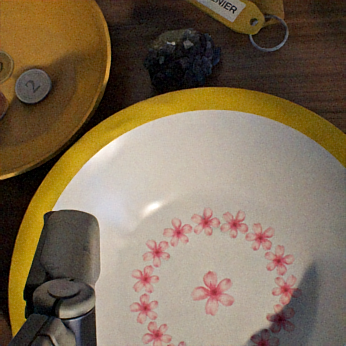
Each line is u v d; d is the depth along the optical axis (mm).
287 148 433
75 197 442
